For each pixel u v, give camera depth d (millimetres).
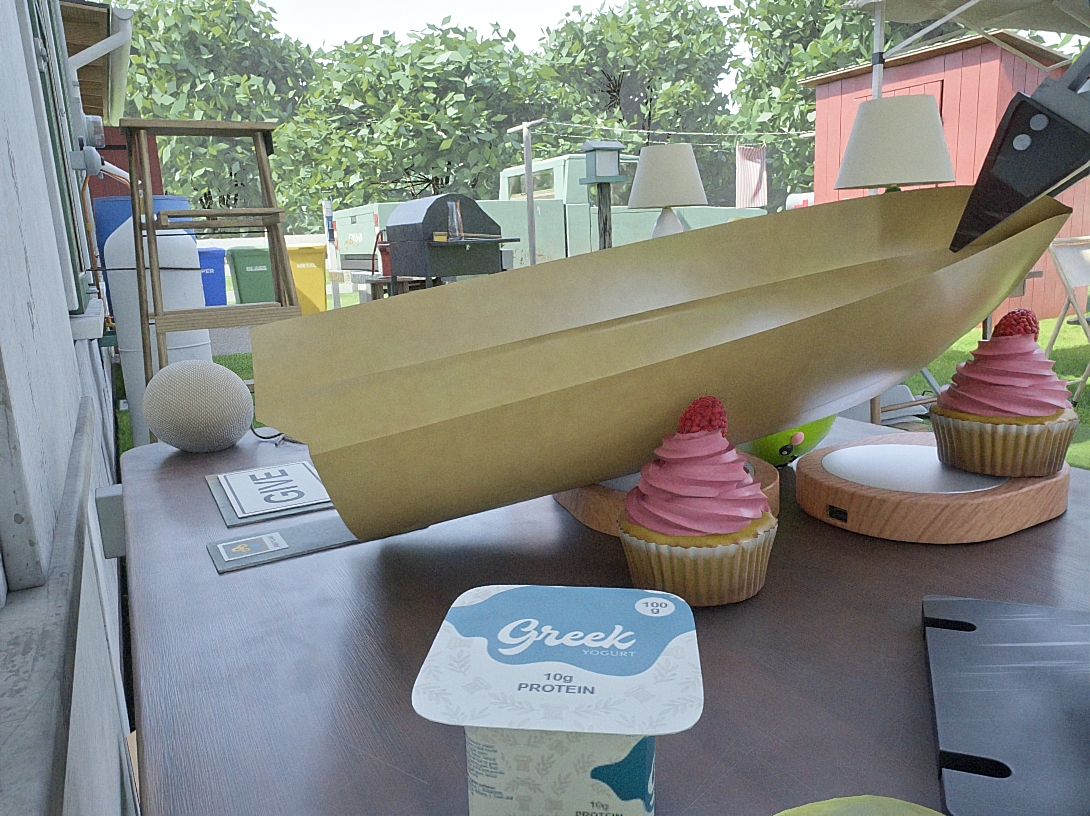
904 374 399
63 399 767
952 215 355
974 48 6207
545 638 197
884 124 1917
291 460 579
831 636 296
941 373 4674
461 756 237
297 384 327
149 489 524
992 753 213
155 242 2026
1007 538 379
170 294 2839
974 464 398
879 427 593
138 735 257
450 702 172
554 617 207
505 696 174
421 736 248
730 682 269
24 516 444
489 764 178
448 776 229
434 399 323
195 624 330
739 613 317
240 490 503
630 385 329
